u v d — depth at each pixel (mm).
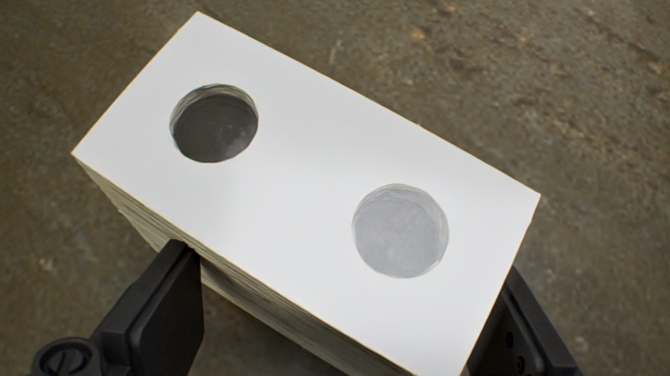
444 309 93
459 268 96
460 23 216
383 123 108
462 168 105
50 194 173
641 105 206
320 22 211
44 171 177
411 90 200
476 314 93
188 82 110
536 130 196
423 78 203
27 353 150
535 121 198
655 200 187
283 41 206
